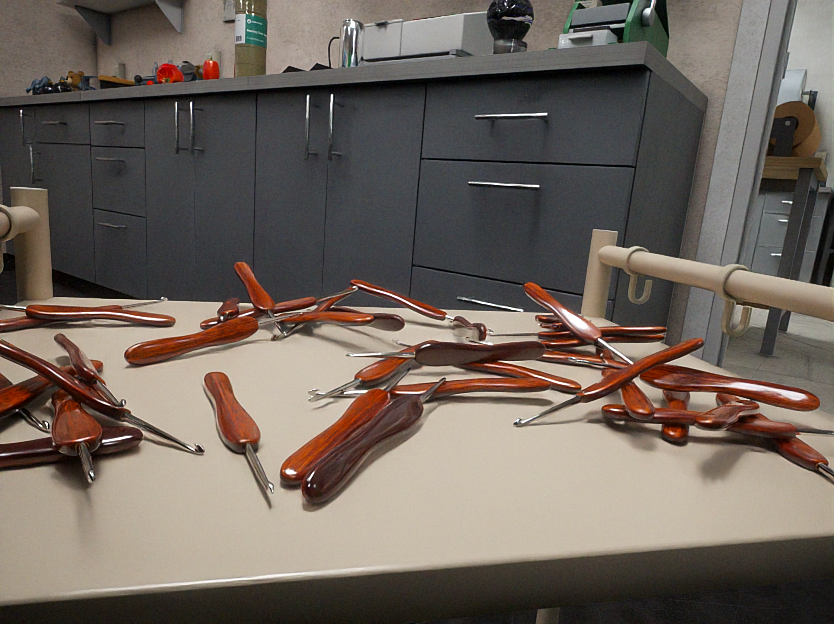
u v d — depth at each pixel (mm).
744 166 1402
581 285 1161
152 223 2157
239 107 1761
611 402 334
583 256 1151
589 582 189
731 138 1409
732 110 1401
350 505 202
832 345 3009
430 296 1398
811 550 211
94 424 215
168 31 2840
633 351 460
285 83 1577
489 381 316
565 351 442
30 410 258
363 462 235
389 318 409
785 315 3228
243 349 377
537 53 1127
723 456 271
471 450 255
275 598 163
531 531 196
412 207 1399
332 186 1557
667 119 1189
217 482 210
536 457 253
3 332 370
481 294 1308
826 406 1973
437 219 1358
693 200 1484
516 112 1203
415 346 376
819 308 340
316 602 167
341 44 1472
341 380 332
